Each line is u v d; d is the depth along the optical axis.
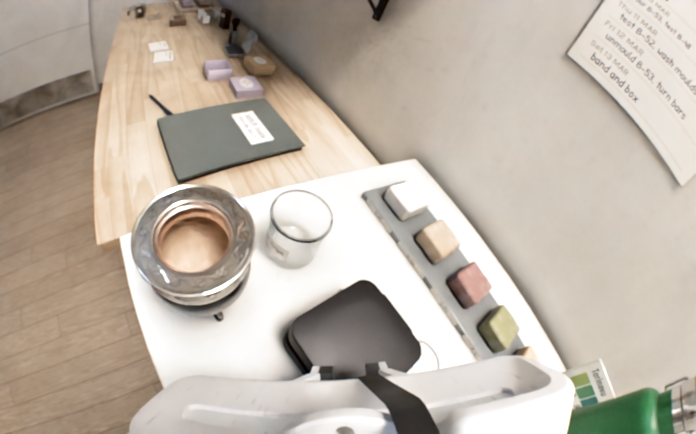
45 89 1.024
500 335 0.304
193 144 0.437
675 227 0.182
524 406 0.064
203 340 0.227
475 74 0.378
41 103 1.067
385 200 0.405
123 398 0.679
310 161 0.537
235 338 0.240
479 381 0.106
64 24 0.805
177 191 0.189
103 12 0.983
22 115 0.978
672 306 0.192
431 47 0.419
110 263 0.930
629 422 0.109
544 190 0.353
